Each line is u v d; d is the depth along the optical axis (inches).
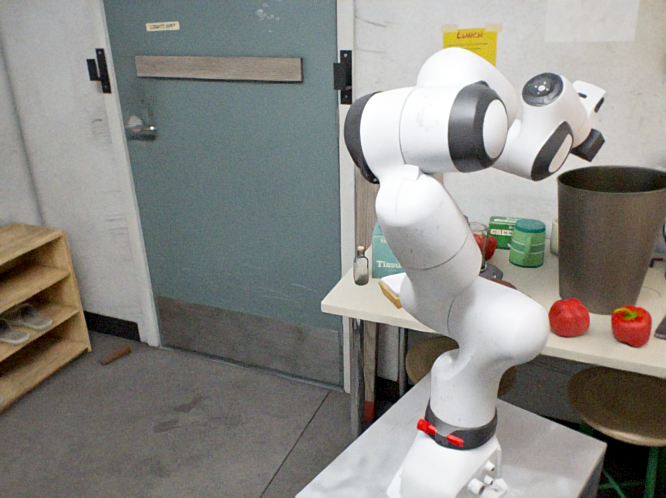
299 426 84.49
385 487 41.65
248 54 76.45
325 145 76.95
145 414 88.23
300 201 81.81
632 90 60.55
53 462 79.80
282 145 79.55
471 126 26.93
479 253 33.07
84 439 83.76
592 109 43.23
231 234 89.06
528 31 62.33
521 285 59.00
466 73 30.61
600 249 50.37
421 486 38.82
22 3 88.12
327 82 73.53
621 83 60.71
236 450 80.60
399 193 29.35
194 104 82.76
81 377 97.43
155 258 97.48
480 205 71.58
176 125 85.39
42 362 98.61
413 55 68.01
